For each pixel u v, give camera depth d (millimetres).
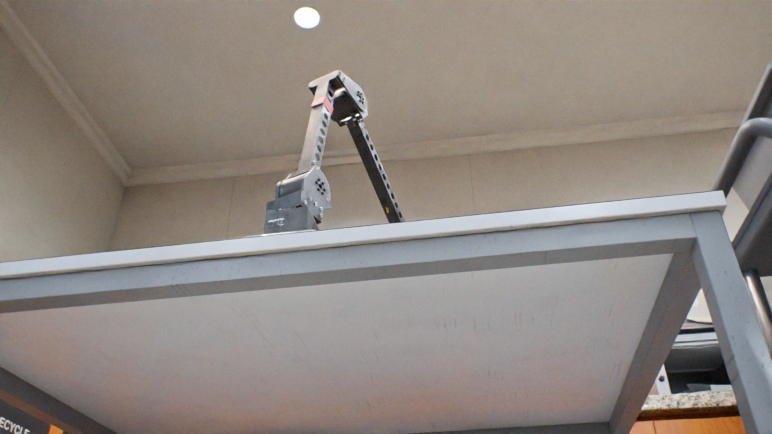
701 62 3346
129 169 3992
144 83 3422
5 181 2948
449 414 1950
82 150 3584
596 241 1080
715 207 1071
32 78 3203
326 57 3290
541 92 3510
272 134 3763
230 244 1184
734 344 956
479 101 3561
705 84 3475
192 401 1828
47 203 3237
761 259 1302
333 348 1532
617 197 3502
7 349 1515
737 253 1318
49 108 3319
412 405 1878
